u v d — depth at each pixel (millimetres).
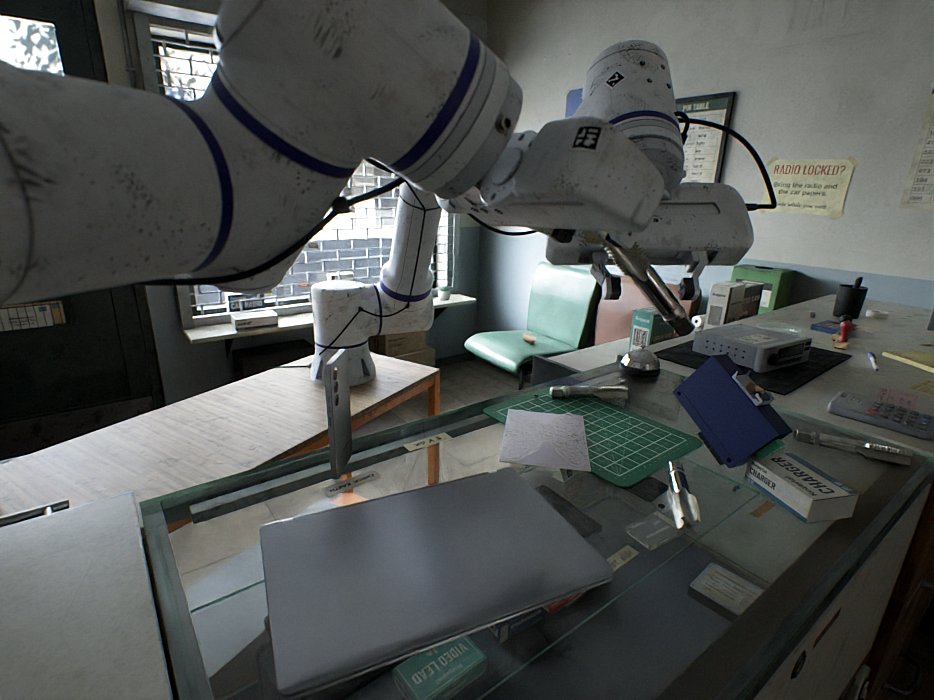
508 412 871
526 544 529
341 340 1435
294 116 281
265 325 2711
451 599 456
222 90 284
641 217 321
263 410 1294
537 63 3017
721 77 2202
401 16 267
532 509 587
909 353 1226
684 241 486
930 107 1689
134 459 1054
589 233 497
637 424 841
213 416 1255
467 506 589
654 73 540
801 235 2058
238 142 282
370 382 1493
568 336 2887
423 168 322
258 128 284
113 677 397
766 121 2090
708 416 722
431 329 3700
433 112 292
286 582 471
